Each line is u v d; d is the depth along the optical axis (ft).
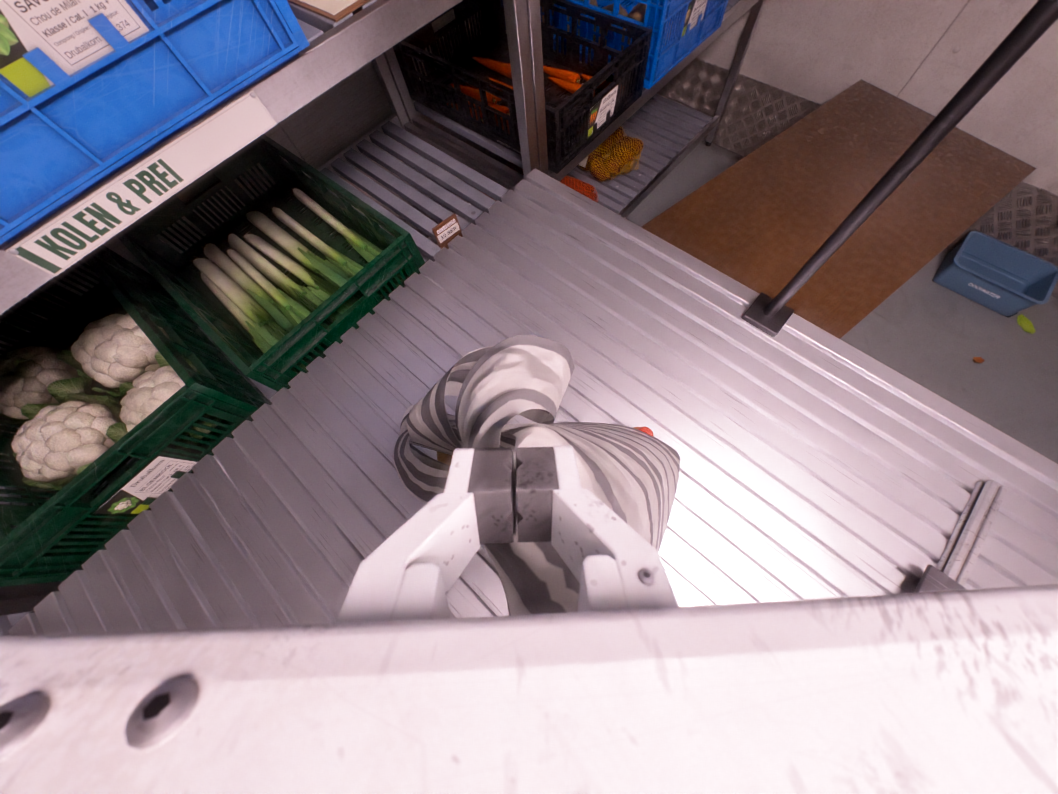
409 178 3.271
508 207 2.392
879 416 1.731
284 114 1.519
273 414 1.964
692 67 5.315
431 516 0.229
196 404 1.946
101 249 2.525
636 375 1.897
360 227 2.878
